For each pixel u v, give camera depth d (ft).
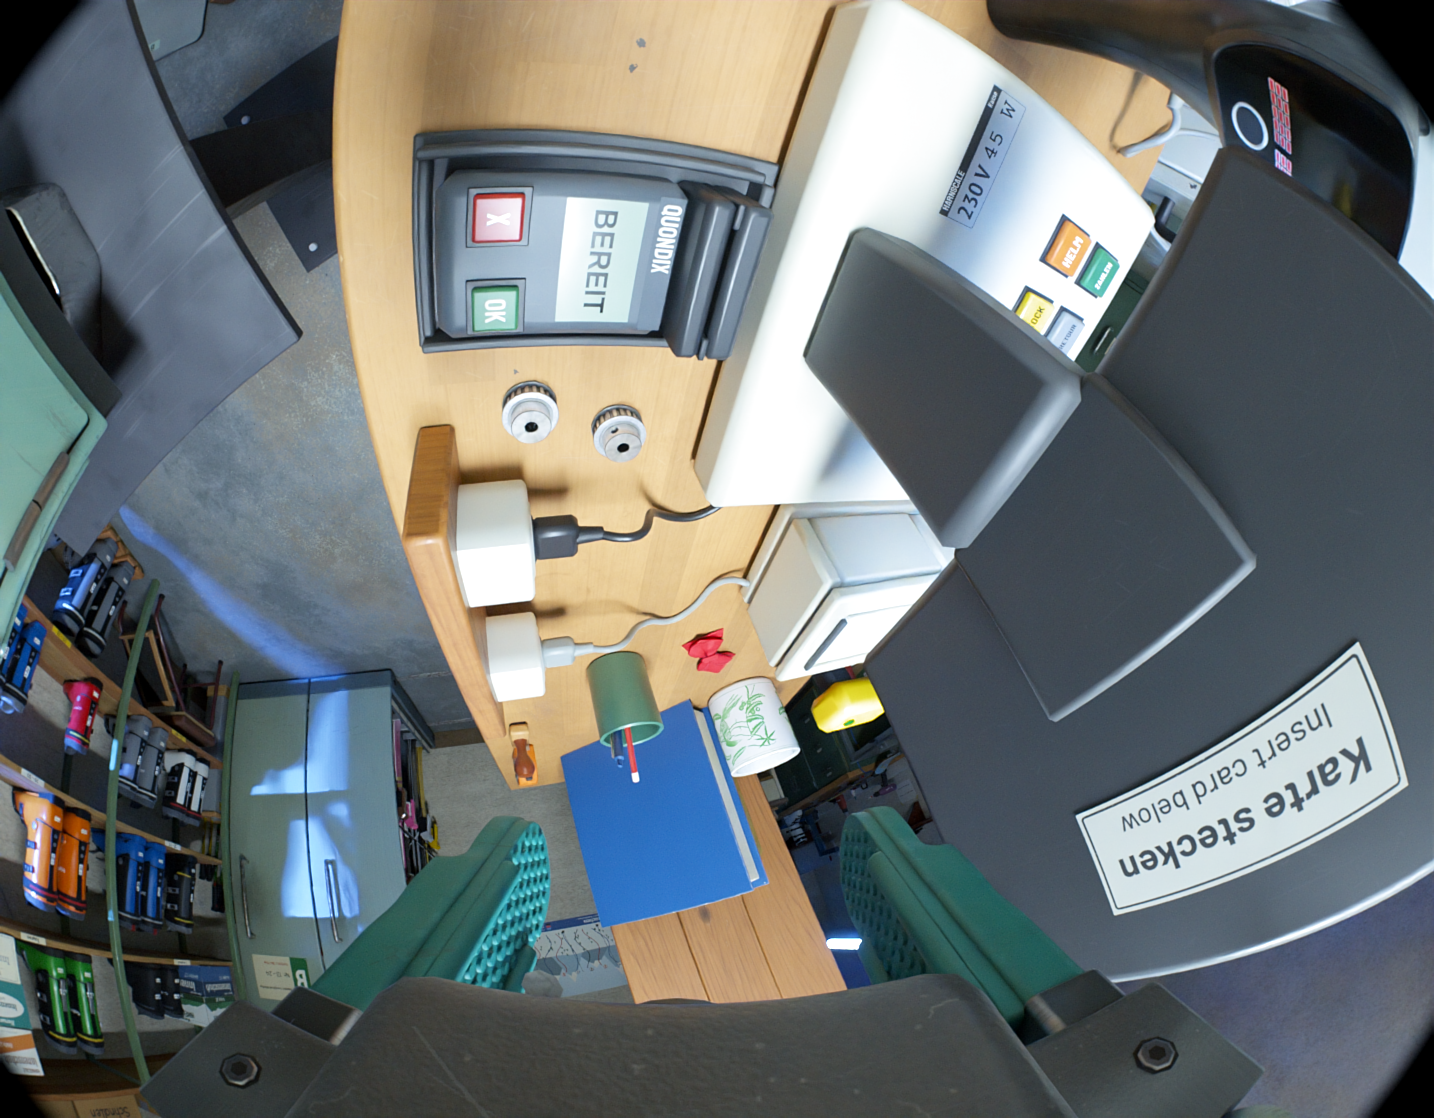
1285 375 0.212
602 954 7.300
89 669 2.233
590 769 2.661
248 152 0.771
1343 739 0.168
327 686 6.205
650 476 1.246
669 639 1.984
